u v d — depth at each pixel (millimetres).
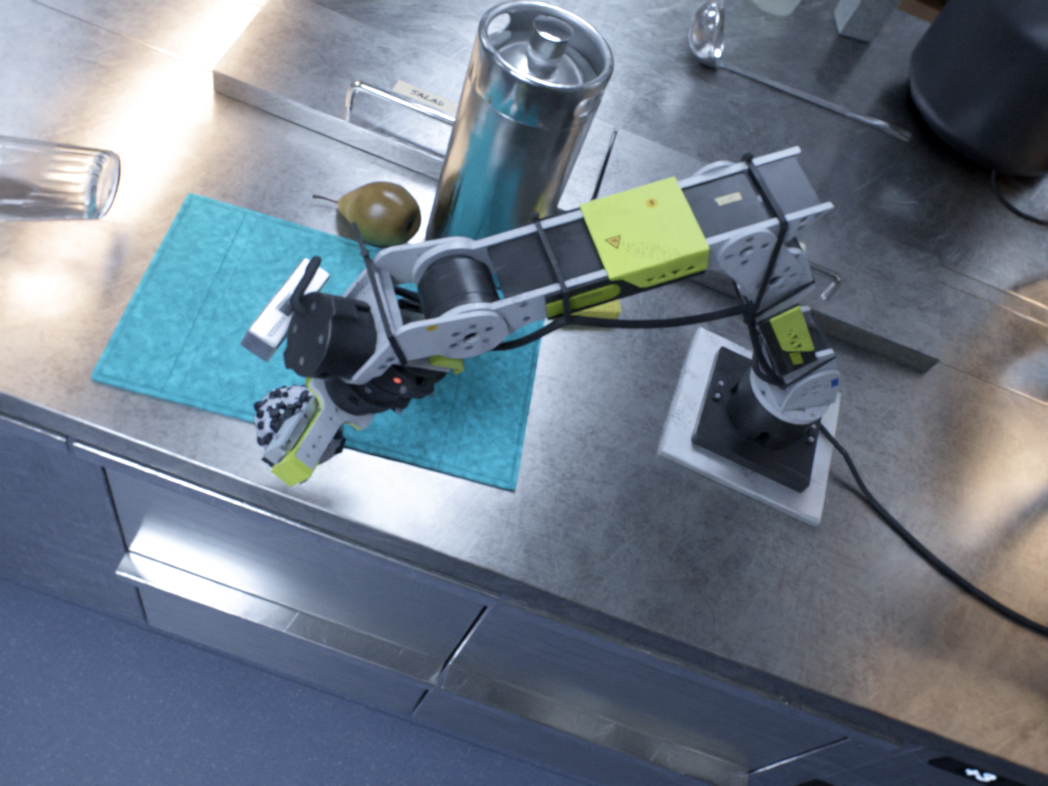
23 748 1452
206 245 980
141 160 1024
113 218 972
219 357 911
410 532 869
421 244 633
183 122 1072
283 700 1596
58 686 1513
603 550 915
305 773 1543
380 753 1592
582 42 912
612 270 620
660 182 651
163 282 941
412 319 671
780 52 1508
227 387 895
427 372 668
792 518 1000
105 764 1471
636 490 964
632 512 948
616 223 638
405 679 1214
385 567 919
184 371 892
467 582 910
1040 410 1204
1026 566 1053
